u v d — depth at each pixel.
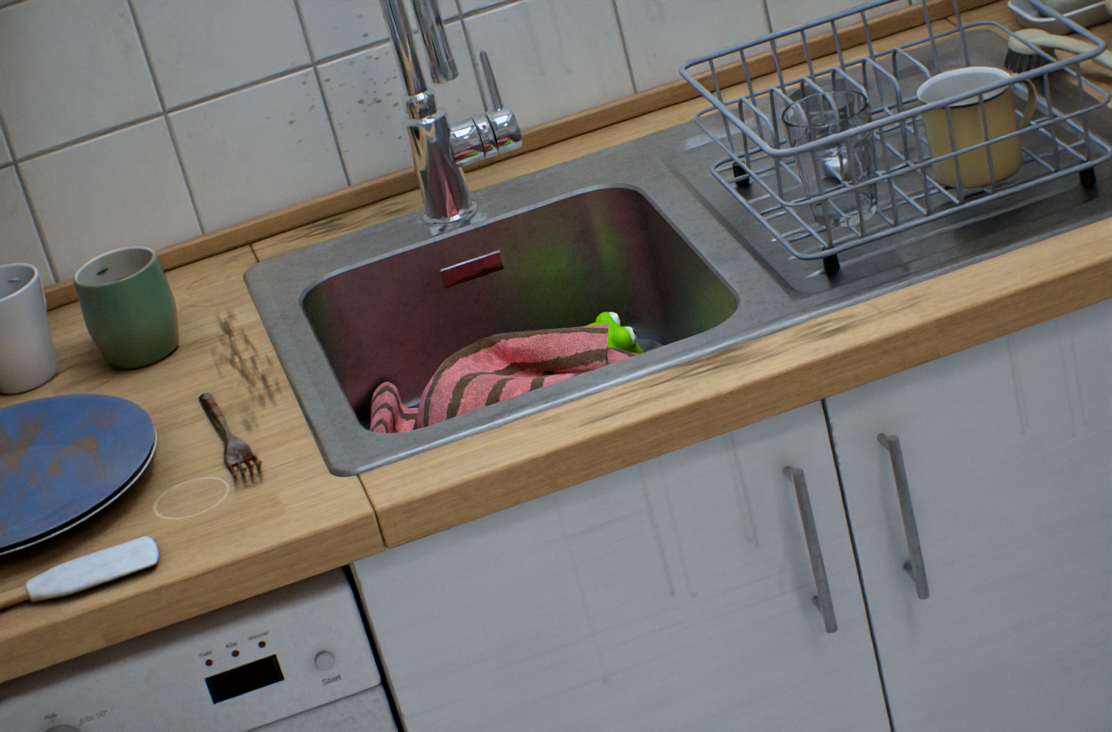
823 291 2.120
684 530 2.078
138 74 2.419
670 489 2.060
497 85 2.421
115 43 2.401
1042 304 2.062
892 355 2.042
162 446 2.156
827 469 2.092
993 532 2.162
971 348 2.084
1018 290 2.051
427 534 1.993
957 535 2.153
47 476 2.129
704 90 2.246
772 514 2.095
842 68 2.359
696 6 2.544
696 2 2.543
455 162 2.405
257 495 2.039
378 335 2.426
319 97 2.477
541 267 2.444
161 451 2.148
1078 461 2.157
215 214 2.495
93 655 2.012
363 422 2.435
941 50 2.528
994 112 2.151
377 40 2.470
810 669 2.166
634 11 2.529
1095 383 2.130
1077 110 2.325
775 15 2.571
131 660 1.996
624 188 2.417
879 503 2.119
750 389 2.020
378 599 2.028
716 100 2.218
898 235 2.195
